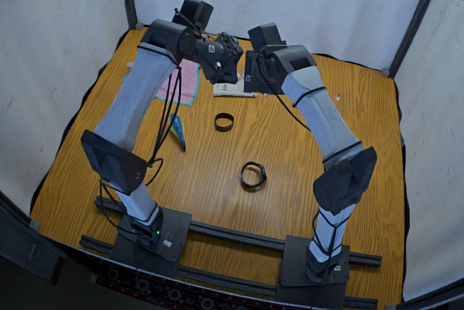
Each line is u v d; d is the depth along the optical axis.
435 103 0.954
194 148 1.129
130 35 1.435
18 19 0.731
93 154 0.547
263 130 1.179
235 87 1.251
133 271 1.653
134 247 0.850
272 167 1.103
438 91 0.933
